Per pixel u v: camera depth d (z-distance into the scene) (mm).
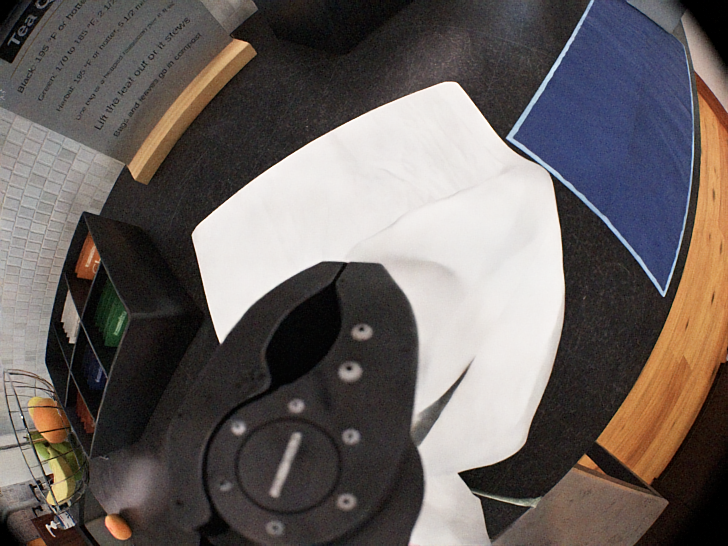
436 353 152
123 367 192
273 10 223
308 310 111
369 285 115
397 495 58
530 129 211
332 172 238
